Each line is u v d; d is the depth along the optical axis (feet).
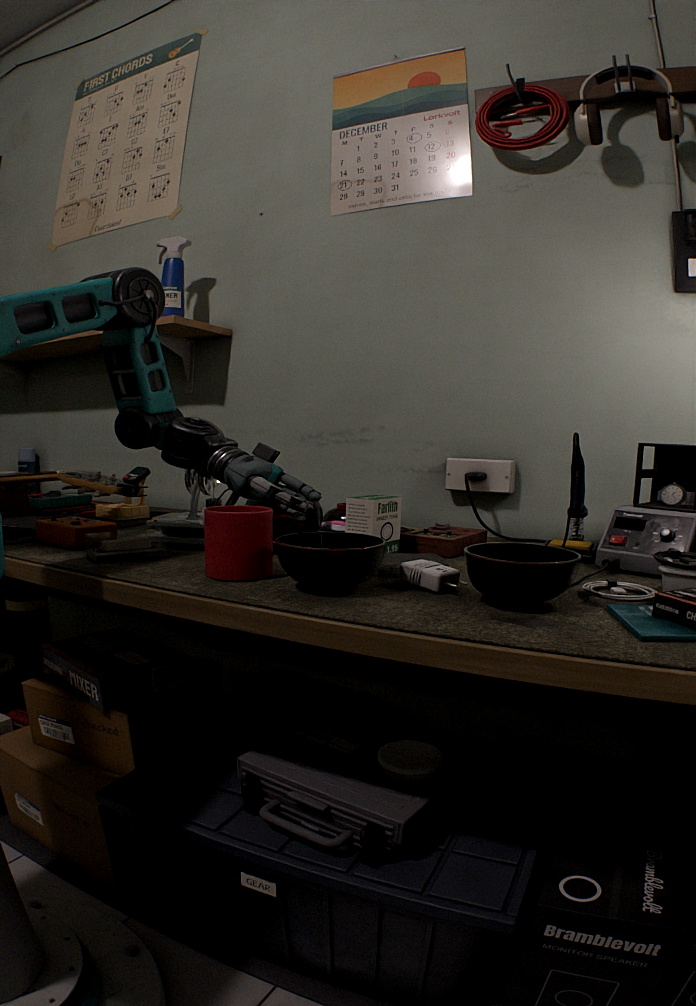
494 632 1.707
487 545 2.175
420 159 3.395
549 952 1.842
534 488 3.428
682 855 2.054
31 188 5.128
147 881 3.165
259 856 2.228
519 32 2.929
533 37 2.901
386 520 2.774
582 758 3.483
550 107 2.823
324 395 3.955
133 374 2.658
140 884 3.128
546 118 3.000
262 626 1.937
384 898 2.002
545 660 1.533
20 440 5.529
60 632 5.645
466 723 3.817
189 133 4.170
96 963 2.306
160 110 4.269
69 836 3.161
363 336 3.769
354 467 3.930
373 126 3.488
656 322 2.975
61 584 2.396
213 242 4.193
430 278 3.512
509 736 3.691
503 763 3.050
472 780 2.698
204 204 4.188
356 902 2.134
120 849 3.028
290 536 2.290
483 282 3.371
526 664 1.558
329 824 2.338
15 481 3.691
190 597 2.066
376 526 2.709
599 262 3.052
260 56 3.777
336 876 2.101
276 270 3.985
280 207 3.899
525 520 3.477
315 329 3.916
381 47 3.350
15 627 4.450
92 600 2.404
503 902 1.923
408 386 3.685
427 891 2.025
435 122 3.299
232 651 4.628
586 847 2.182
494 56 3.039
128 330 2.532
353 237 3.693
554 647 1.570
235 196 4.053
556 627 1.753
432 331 3.562
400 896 1.979
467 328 3.462
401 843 2.134
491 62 3.058
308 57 3.604
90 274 4.827
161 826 2.448
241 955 2.589
